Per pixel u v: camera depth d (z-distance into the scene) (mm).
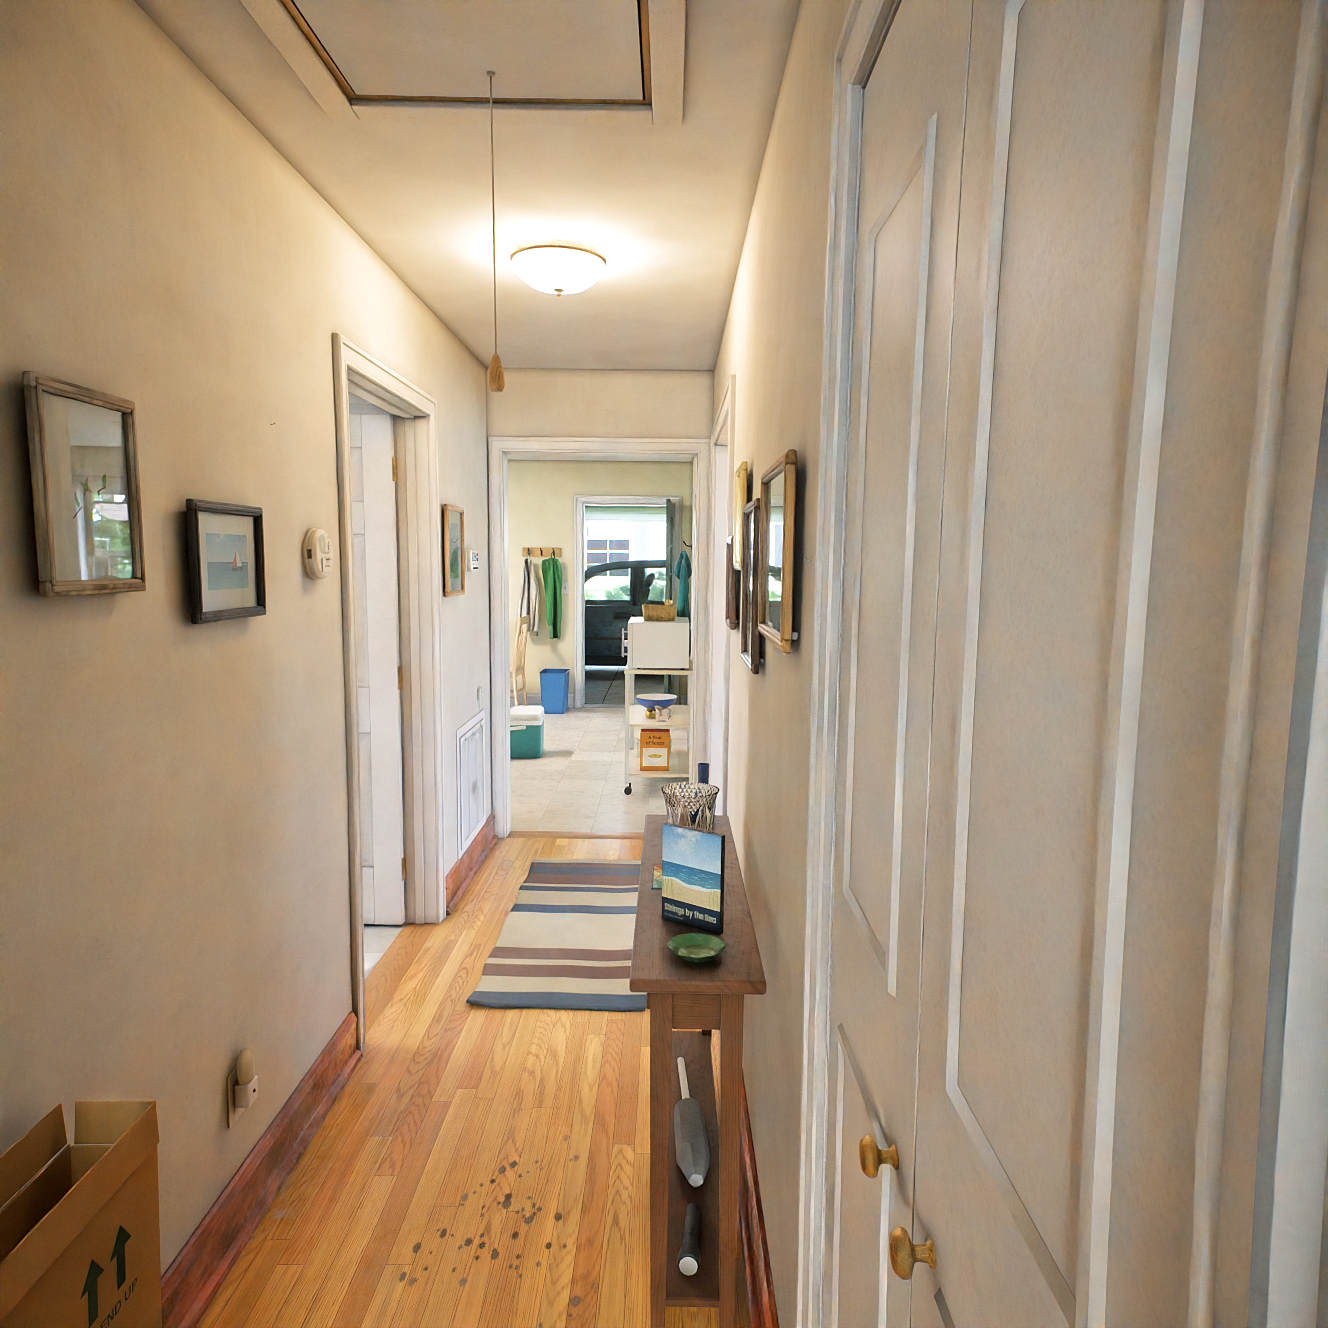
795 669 1518
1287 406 303
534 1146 2372
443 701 3831
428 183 2375
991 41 634
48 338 1415
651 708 6238
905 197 854
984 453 619
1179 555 387
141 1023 1681
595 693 10190
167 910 1755
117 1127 1415
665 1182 1618
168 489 1738
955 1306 678
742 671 2610
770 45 1731
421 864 3732
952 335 707
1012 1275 568
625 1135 2419
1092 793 461
